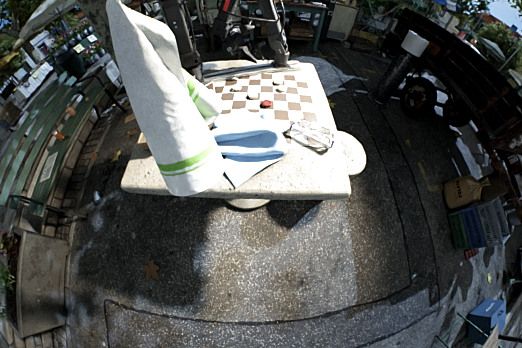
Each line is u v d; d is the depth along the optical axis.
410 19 0.966
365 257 0.963
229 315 0.810
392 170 1.269
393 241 1.000
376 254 0.967
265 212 1.108
